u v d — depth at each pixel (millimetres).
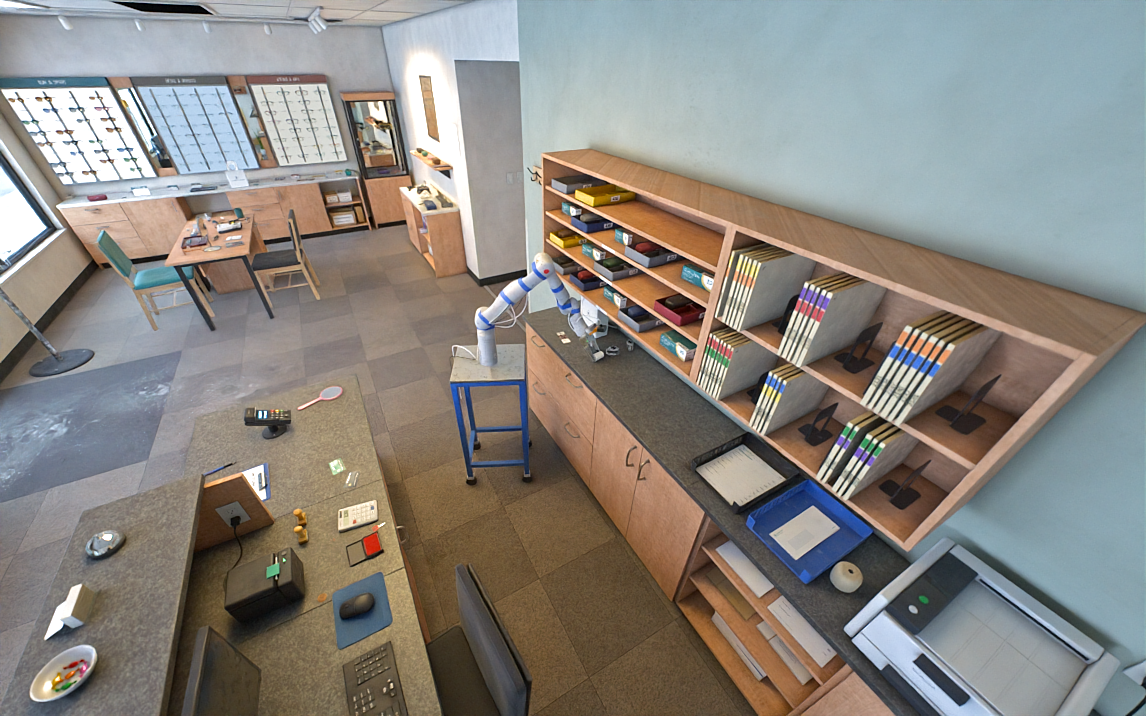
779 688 1548
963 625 1051
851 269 1013
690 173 1742
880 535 1458
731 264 1307
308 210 6067
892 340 1232
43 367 3642
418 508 2558
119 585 1151
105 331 4169
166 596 1129
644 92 1839
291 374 3625
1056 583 1075
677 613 2082
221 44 5082
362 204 6532
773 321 1409
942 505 984
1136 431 887
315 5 3367
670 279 1637
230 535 1600
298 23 5237
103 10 3869
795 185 1373
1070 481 998
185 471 1871
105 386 3479
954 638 1027
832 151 1248
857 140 1184
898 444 1122
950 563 1150
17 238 6257
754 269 1240
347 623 1371
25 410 3240
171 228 5445
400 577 1496
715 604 1782
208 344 3993
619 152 2099
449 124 4325
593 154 2163
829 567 1369
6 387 3462
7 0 3043
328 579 1489
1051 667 979
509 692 1162
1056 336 760
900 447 1157
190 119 5250
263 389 3460
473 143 4146
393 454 2903
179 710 1189
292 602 1418
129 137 5082
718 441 1823
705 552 1811
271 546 1587
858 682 1180
